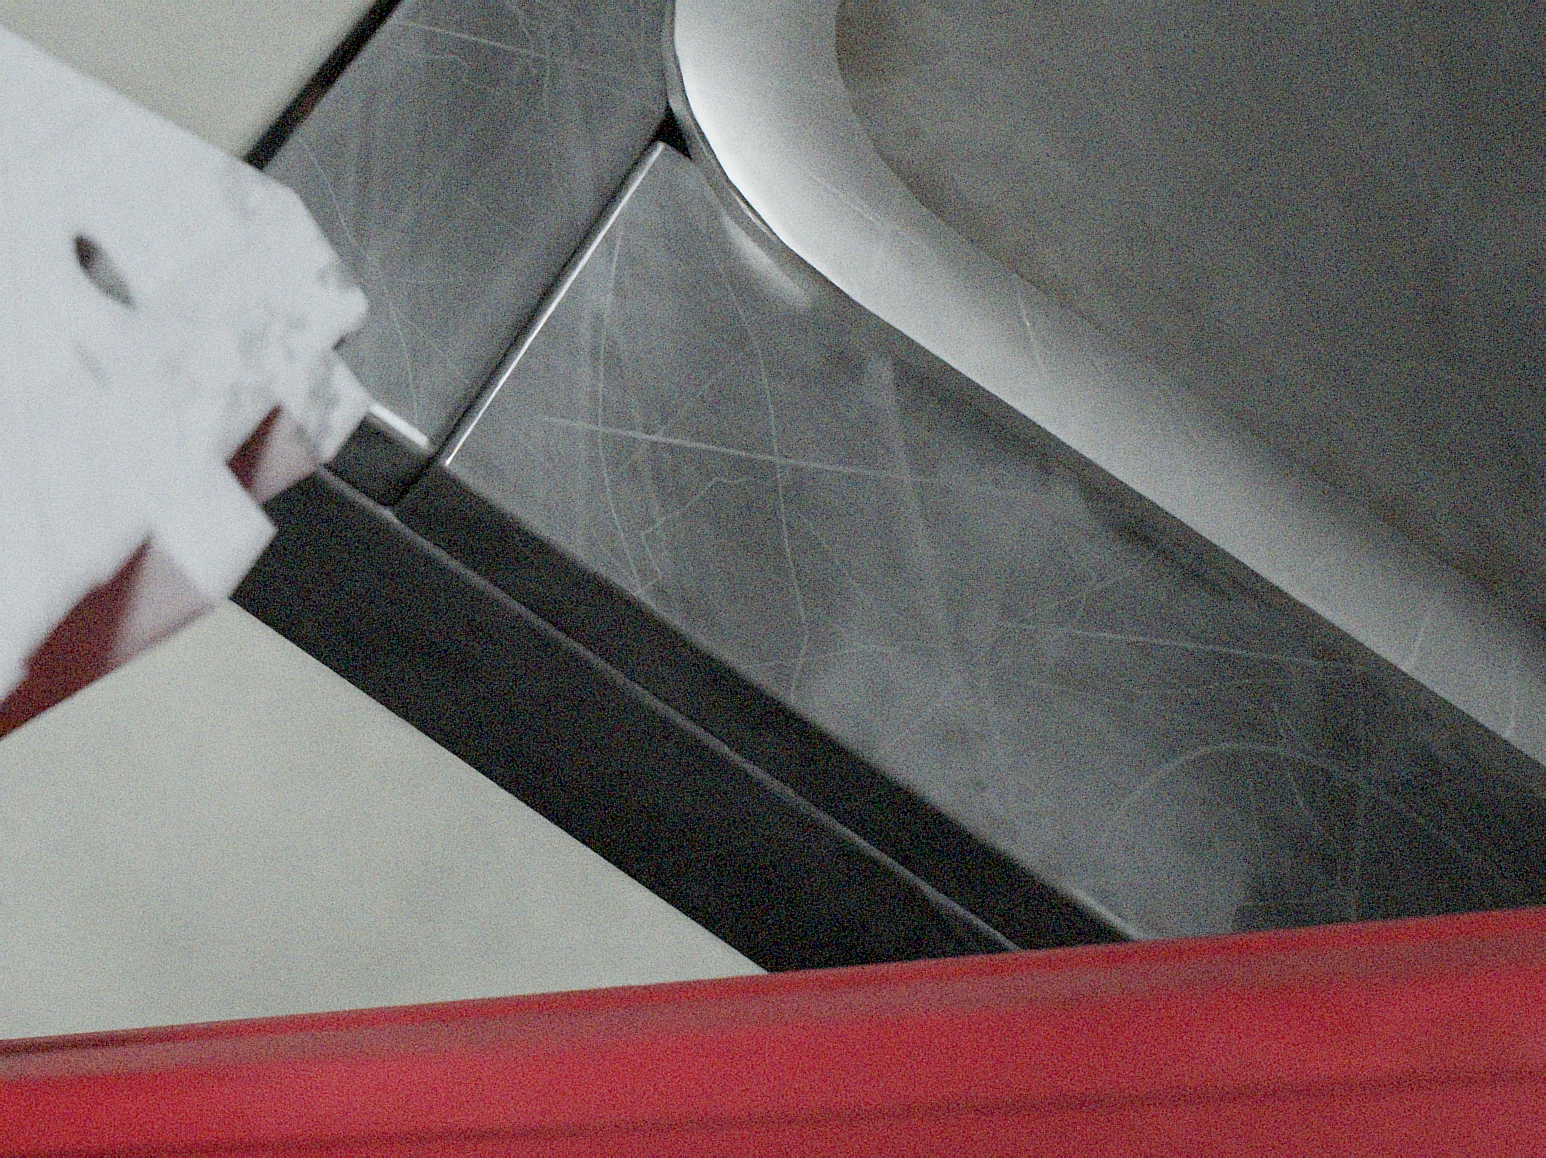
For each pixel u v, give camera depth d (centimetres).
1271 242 33.4
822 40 32.1
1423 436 32.4
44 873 23.6
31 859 23.6
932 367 30.2
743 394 29.3
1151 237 32.8
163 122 6.7
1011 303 30.7
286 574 30.4
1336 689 29.8
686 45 31.3
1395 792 29.3
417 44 30.6
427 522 28.3
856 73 32.6
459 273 28.9
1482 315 34.0
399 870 24.8
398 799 25.2
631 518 27.9
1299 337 32.7
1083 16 34.7
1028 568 29.3
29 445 5.1
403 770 25.4
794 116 31.2
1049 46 34.1
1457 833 29.2
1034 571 29.3
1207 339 32.1
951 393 30.3
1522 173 35.9
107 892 23.7
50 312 5.6
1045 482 30.1
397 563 29.1
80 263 6.0
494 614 28.8
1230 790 28.5
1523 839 29.5
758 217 30.5
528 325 29.0
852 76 32.6
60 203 5.9
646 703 28.6
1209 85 34.7
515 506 27.5
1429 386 32.9
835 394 29.8
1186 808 28.2
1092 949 6.8
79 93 6.4
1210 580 30.1
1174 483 30.0
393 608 29.7
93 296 5.8
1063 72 33.9
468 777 25.6
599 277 29.6
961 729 27.8
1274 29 35.8
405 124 29.9
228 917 24.0
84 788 24.2
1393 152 35.2
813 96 31.5
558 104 30.8
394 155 29.6
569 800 30.6
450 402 27.9
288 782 24.9
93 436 5.4
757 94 31.2
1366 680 30.0
